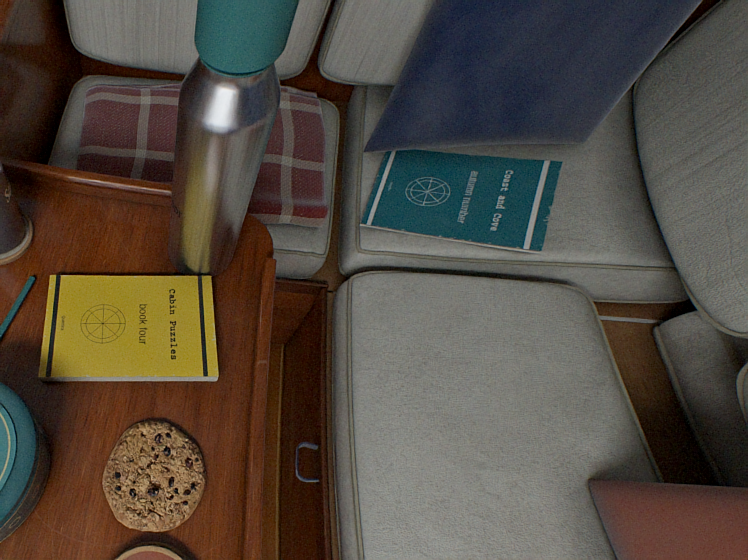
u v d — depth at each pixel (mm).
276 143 934
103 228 525
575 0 762
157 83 1044
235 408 428
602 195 874
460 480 658
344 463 713
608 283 873
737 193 746
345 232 934
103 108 980
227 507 388
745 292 720
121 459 398
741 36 817
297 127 959
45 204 539
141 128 951
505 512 642
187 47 968
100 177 523
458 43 805
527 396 714
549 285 812
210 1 278
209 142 336
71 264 502
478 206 868
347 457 710
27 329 465
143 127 952
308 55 983
